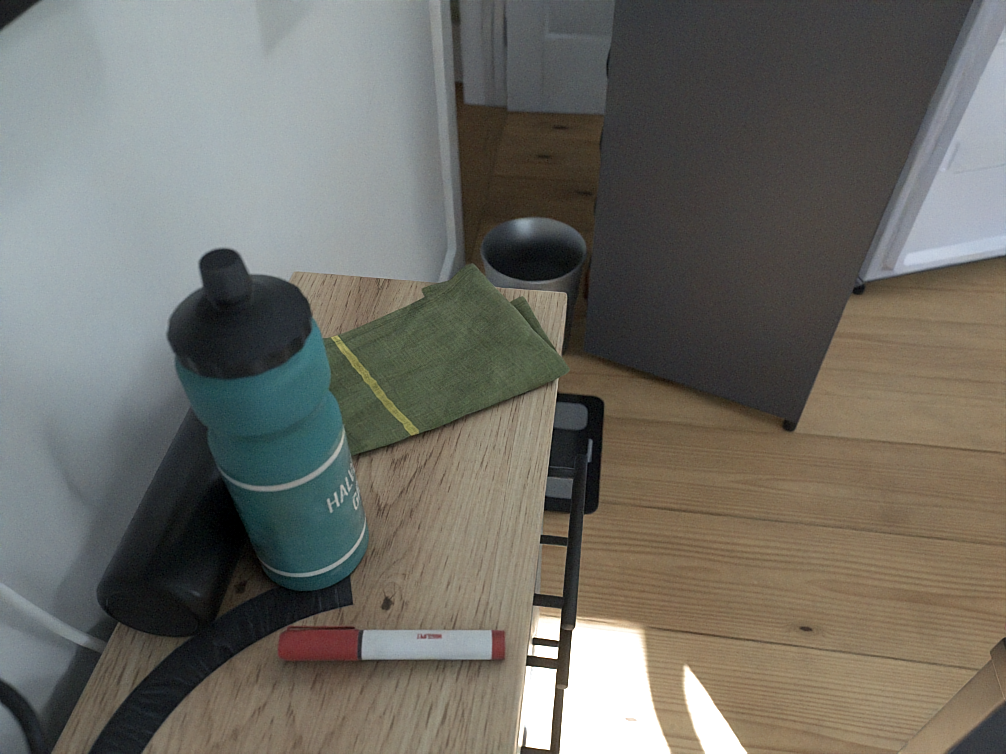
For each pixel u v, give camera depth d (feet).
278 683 1.587
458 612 1.686
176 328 1.271
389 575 1.747
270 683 1.588
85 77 1.637
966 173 5.655
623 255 5.025
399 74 4.047
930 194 5.561
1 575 1.524
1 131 1.426
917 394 5.620
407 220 4.485
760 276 4.664
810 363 4.918
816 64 3.757
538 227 5.646
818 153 4.028
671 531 4.865
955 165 5.572
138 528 1.577
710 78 4.026
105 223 1.739
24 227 1.500
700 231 4.647
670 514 4.949
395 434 1.985
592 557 4.745
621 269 5.108
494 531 1.822
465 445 1.994
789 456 5.254
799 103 3.909
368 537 1.784
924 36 3.487
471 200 7.283
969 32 4.820
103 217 1.730
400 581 1.737
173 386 2.082
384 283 2.430
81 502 1.743
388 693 1.571
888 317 6.173
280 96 2.601
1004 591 4.588
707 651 4.347
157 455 2.034
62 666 1.736
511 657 1.618
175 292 2.050
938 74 3.559
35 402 1.570
